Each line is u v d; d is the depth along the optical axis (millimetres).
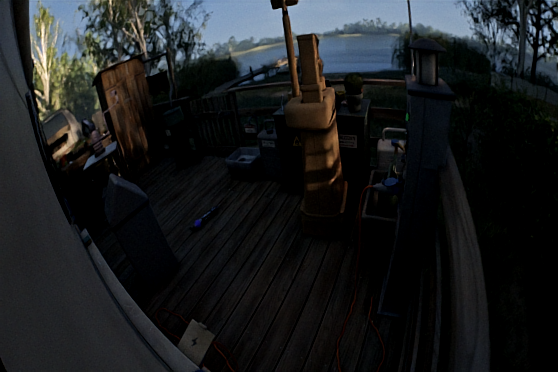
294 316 1306
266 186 2575
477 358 213
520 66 3122
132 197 1358
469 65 8066
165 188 2980
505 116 1937
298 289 1467
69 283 151
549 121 999
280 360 1080
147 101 3520
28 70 534
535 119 1113
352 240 1726
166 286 1600
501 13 5043
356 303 1289
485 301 288
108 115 2927
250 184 2670
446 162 706
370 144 2221
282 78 12400
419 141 706
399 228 895
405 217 859
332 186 1552
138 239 1422
